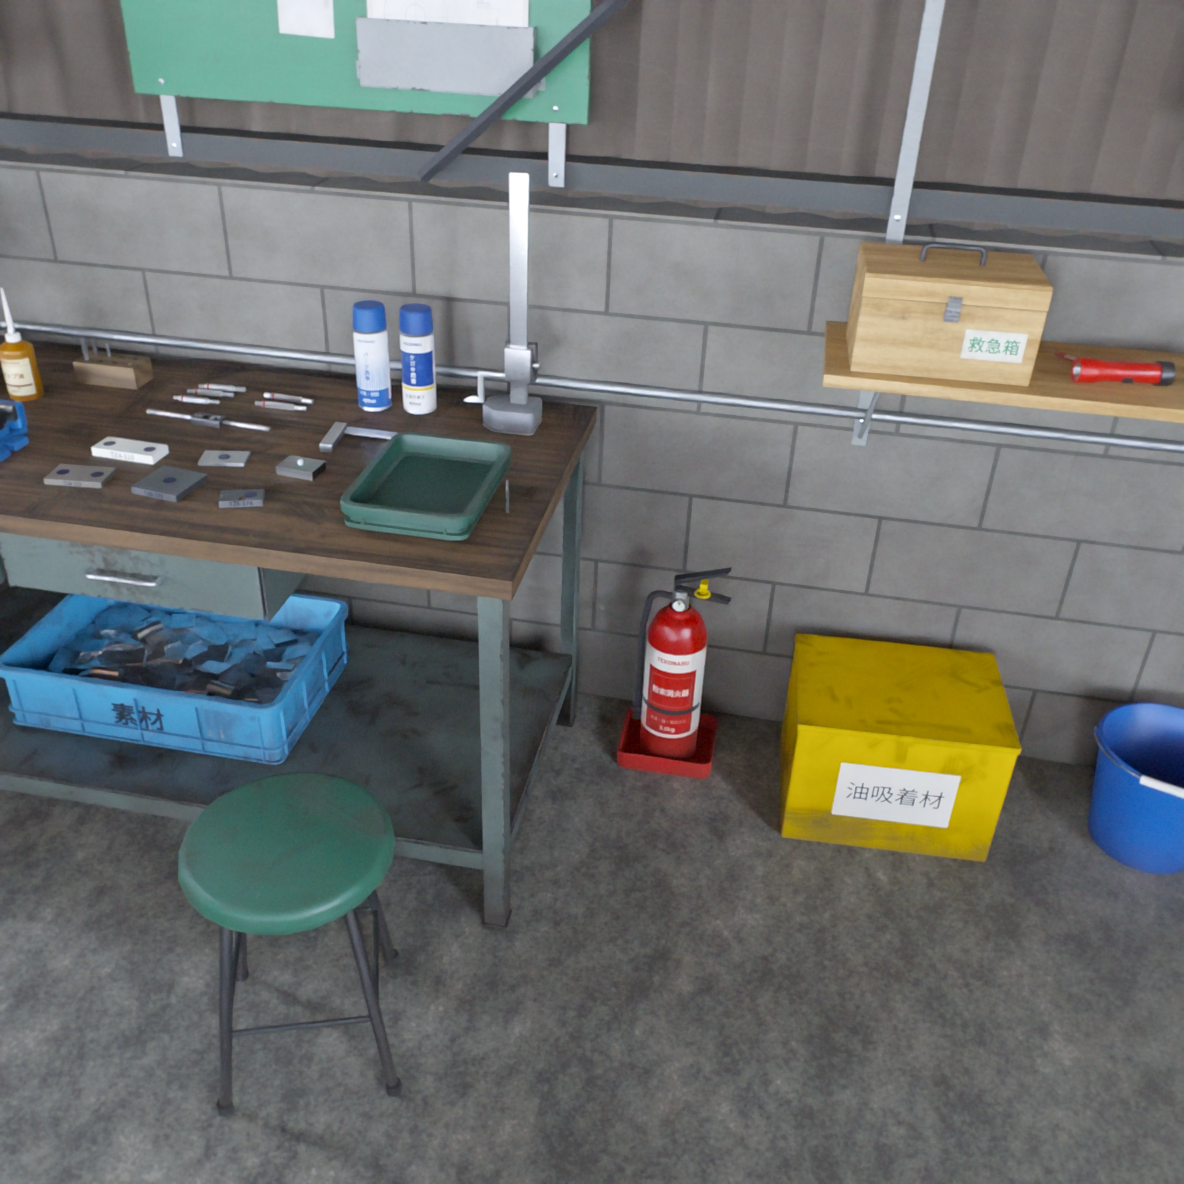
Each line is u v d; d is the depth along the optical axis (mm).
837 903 2318
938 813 2378
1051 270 2156
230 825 1792
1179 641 2499
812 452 2435
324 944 2184
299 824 1799
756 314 2305
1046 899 2346
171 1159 1811
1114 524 2390
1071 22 2043
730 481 2506
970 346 1987
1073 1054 2034
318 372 2559
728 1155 1849
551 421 2322
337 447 2182
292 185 2350
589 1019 2061
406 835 2178
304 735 2420
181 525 1904
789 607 2641
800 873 2385
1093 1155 1871
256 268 2459
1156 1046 2054
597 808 2531
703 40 2158
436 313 2434
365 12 2147
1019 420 2315
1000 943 2244
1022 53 2061
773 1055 2011
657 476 2533
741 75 2190
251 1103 1898
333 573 1846
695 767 2605
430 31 2113
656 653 2510
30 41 2407
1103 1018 2101
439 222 2331
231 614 1957
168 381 2432
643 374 2417
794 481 2477
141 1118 1869
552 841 2439
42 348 2570
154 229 2457
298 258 2429
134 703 2310
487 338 2441
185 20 2217
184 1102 1896
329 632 2477
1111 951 2236
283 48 2209
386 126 2341
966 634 2590
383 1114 1890
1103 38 2025
